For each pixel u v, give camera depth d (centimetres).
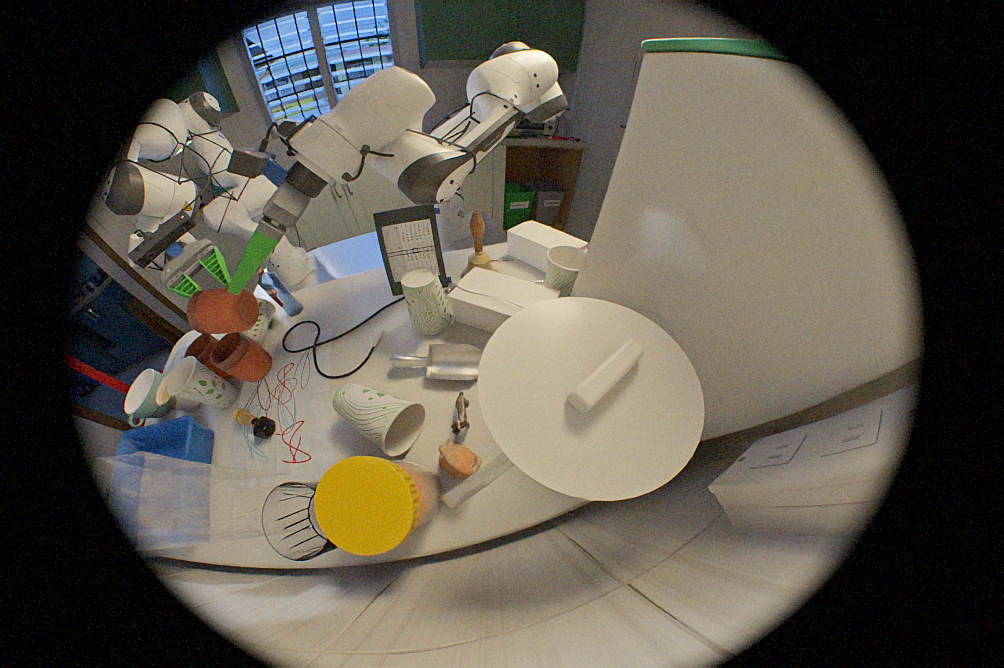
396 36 66.5
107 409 70.0
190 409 26.0
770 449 8.8
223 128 67.0
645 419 9.2
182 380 22.6
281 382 32.7
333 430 28.7
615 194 19.5
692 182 12.0
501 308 33.6
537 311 13.3
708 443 27.2
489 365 11.2
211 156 29.6
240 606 7.1
